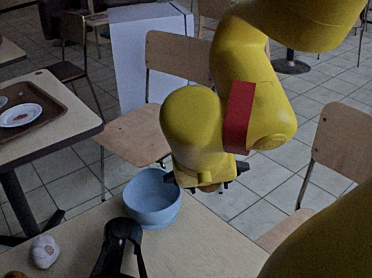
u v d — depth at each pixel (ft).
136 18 5.727
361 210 0.343
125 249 2.024
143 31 5.711
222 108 1.204
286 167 6.423
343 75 10.156
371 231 0.305
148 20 5.632
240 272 1.832
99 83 10.454
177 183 1.815
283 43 0.839
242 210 5.532
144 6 6.665
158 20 5.671
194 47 4.824
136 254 1.932
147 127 5.139
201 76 4.871
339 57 11.597
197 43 4.761
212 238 2.071
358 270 0.282
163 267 1.897
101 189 5.787
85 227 2.192
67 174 6.593
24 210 4.314
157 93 6.374
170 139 1.211
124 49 5.797
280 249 0.409
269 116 1.140
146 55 5.495
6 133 3.303
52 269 1.883
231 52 1.270
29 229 4.475
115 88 10.039
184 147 1.212
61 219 5.468
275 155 6.780
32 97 4.035
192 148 1.211
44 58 13.214
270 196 5.768
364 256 0.287
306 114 8.131
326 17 0.716
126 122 5.298
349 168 2.941
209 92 1.223
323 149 3.126
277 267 0.390
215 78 1.319
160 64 5.385
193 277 1.825
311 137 7.253
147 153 4.553
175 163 1.630
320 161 3.182
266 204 5.608
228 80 1.249
